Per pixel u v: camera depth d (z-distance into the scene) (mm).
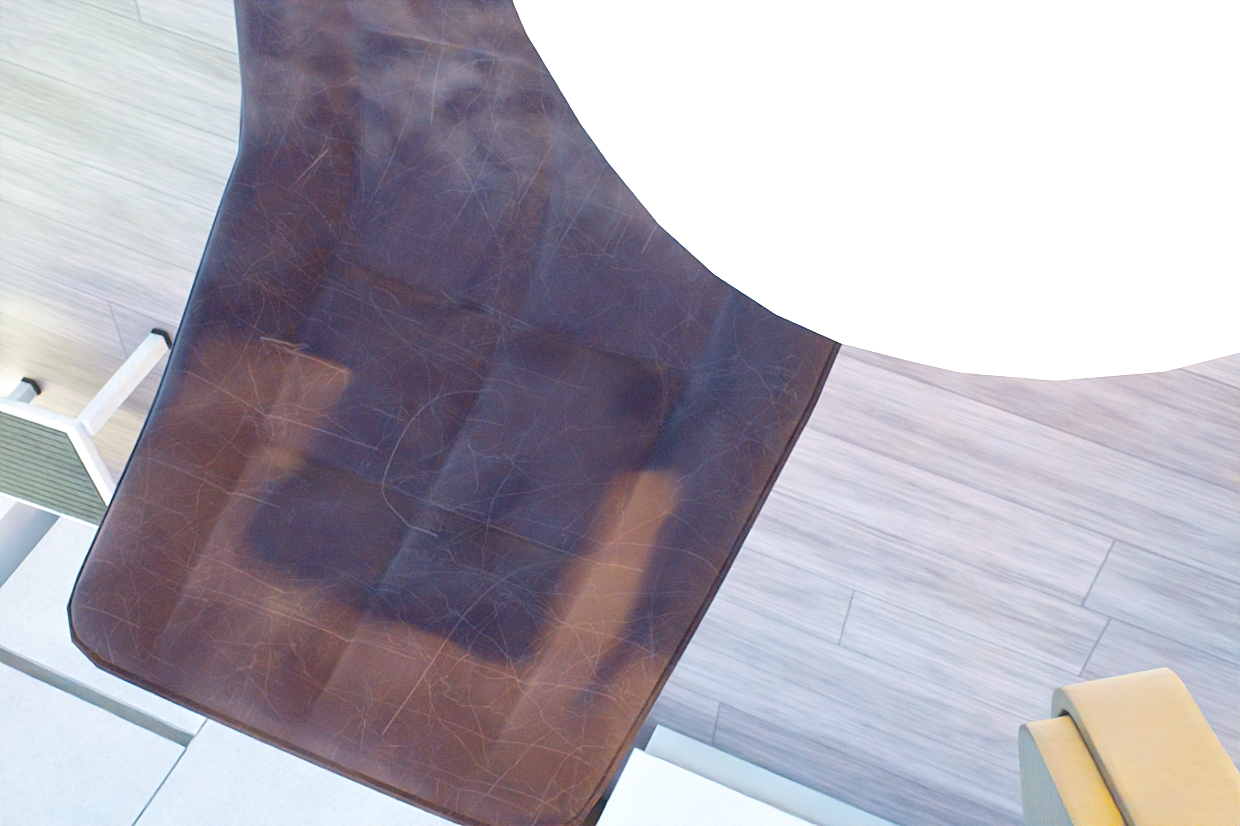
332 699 1007
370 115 1128
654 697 984
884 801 2521
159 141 2054
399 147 1134
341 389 1112
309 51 1091
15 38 2024
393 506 1075
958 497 1890
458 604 1028
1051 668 2063
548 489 1059
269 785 2519
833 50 119
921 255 131
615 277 1106
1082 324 132
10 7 1981
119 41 1938
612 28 127
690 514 1012
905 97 120
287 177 1145
